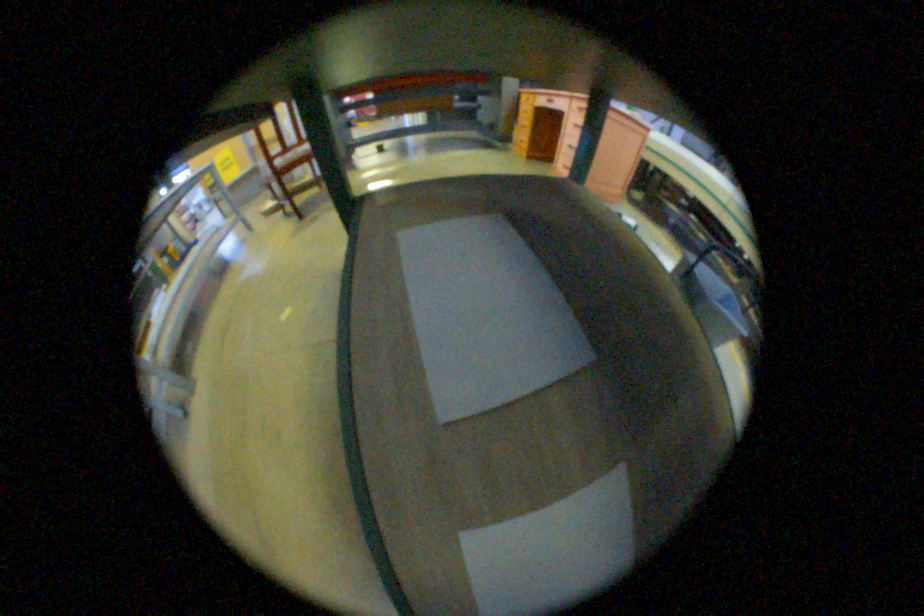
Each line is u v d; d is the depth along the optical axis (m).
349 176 1.527
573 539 0.132
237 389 0.507
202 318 0.729
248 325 0.677
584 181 0.747
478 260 0.414
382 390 0.289
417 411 0.271
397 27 0.101
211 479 0.251
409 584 0.109
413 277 0.397
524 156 1.601
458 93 1.308
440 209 0.539
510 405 0.269
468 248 0.435
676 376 0.241
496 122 1.521
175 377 0.350
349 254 0.455
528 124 1.309
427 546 0.155
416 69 0.436
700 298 0.307
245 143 1.240
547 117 1.173
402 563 0.134
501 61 0.315
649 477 0.154
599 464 0.197
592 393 0.262
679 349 0.271
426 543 0.158
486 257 0.419
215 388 0.493
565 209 0.552
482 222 0.489
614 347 0.299
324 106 0.339
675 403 0.212
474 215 0.516
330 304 0.709
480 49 0.228
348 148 1.482
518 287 0.374
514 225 0.489
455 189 0.613
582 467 0.201
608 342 0.306
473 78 1.151
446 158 1.566
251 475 0.334
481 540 0.157
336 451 0.436
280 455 0.402
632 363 0.277
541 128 1.289
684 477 0.116
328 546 0.253
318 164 0.475
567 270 0.402
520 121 1.410
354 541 0.281
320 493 0.356
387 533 0.165
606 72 0.149
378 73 0.397
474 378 0.290
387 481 0.213
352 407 0.272
